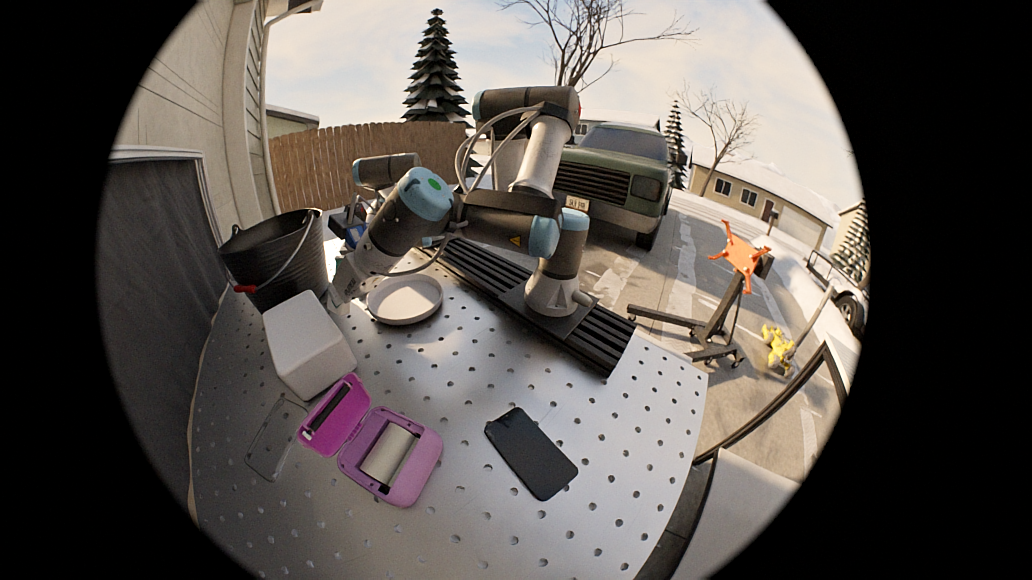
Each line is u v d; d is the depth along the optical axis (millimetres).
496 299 551
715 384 877
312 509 131
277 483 141
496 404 326
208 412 172
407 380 359
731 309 1499
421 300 551
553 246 256
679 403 273
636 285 1980
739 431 366
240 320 423
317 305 385
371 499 172
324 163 3312
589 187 2393
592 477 203
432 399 330
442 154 4995
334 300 310
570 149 2604
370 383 344
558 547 122
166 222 210
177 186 252
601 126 3503
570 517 157
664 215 4958
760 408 560
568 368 385
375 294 562
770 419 447
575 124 283
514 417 297
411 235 239
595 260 2448
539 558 111
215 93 459
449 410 314
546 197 236
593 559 95
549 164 258
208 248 446
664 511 121
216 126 575
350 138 3448
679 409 262
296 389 259
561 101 253
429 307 529
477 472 226
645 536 101
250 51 604
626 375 354
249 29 422
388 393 342
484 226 265
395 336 452
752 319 1299
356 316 498
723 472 310
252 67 755
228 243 388
